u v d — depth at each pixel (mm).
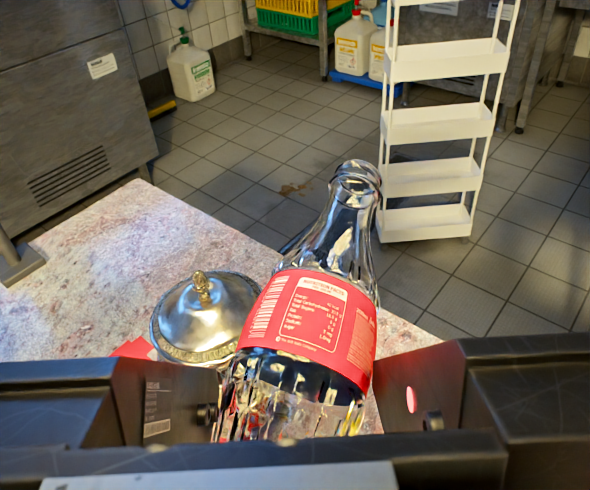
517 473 60
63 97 1690
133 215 738
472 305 1544
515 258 1690
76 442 61
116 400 72
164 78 2965
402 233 1723
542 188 1986
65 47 1633
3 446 57
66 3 1582
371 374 165
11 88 1550
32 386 71
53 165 1754
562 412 62
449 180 1582
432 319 1514
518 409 63
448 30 2238
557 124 2372
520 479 61
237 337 352
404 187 1593
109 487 51
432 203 1967
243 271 624
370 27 2760
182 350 348
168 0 2790
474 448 53
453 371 77
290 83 3012
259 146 2436
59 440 62
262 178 2209
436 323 1501
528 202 1923
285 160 2313
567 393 65
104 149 1891
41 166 1720
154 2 2727
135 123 1957
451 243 1775
